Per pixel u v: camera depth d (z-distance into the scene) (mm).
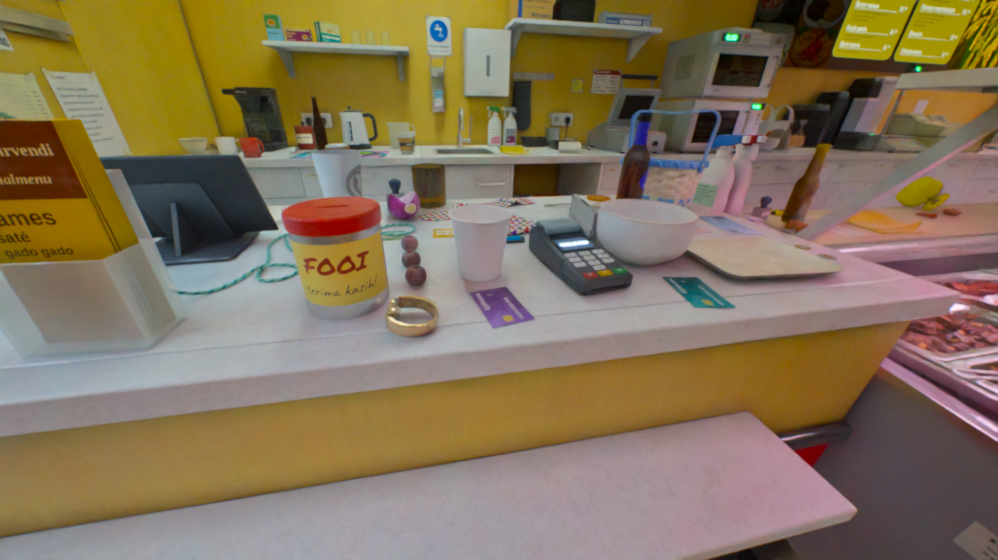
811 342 494
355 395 373
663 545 369
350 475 430
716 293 453
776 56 1884
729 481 435
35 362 315
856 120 2574
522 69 2241
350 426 392
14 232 290
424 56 2104
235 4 1828
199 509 396
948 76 477
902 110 2959
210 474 384
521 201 896
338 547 364
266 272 496
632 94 1996
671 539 374
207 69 1928
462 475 438
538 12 1927
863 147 2379
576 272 448
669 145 2150
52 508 363
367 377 331
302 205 378
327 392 329
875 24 2535
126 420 301
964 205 1287
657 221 595
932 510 524
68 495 359
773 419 572
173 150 1668
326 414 377
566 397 443
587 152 2068
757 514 399
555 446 478
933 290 471
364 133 2022
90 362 316
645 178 764
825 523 400
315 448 397
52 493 354
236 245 571
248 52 1930
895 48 2659
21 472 335
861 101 2536
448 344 349
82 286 301
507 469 447
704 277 500
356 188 659
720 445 482
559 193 2627
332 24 1843
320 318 389
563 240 516
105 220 304
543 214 797
